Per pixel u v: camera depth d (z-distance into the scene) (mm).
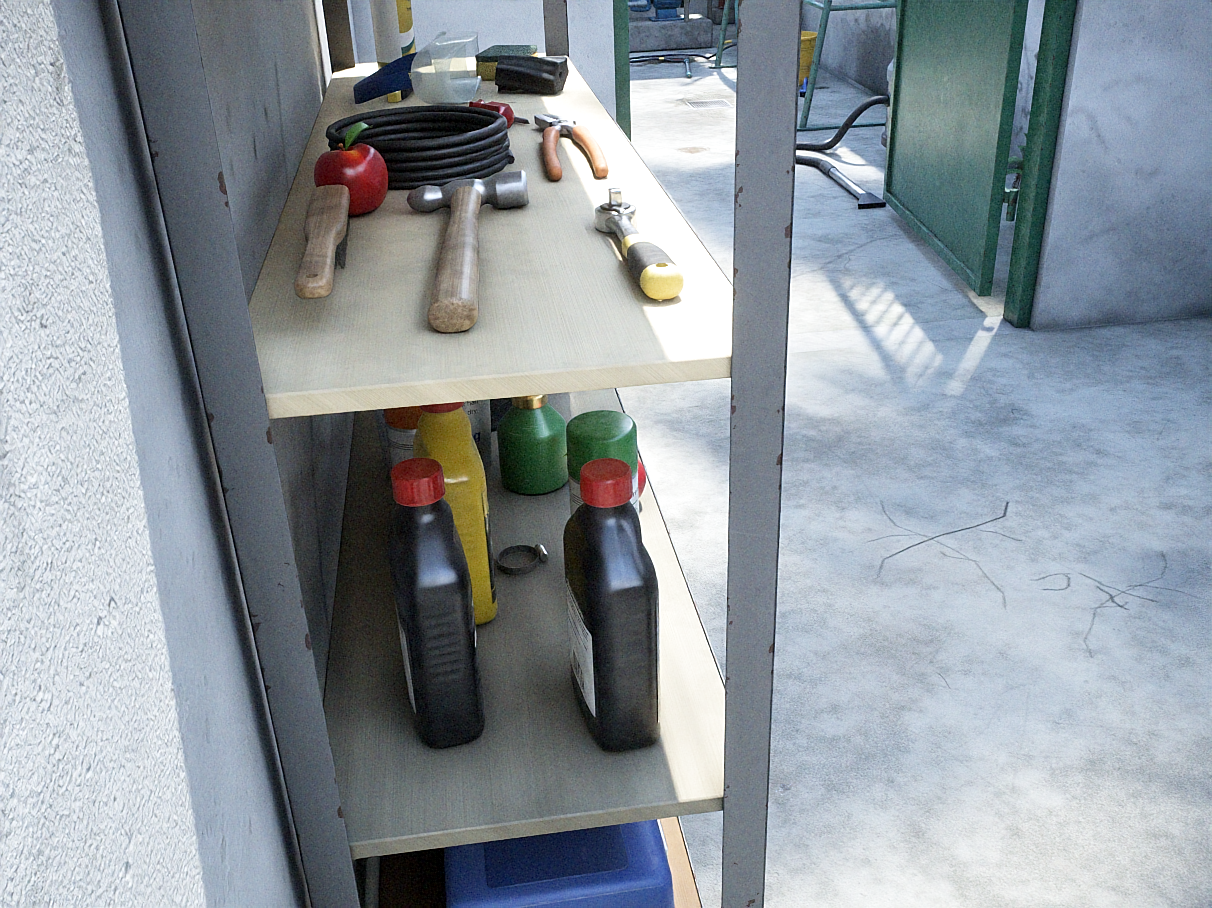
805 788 1609
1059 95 2780
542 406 1279
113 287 565
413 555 873
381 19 1576
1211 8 2705
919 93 3562
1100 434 2509
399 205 1038
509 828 868
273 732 854
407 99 1472
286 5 1345
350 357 731
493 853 1076
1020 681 1795
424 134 1215
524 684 1009
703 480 2388
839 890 1453
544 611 1103
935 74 3407
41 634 433
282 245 944
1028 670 1818
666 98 5891
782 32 627
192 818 614
